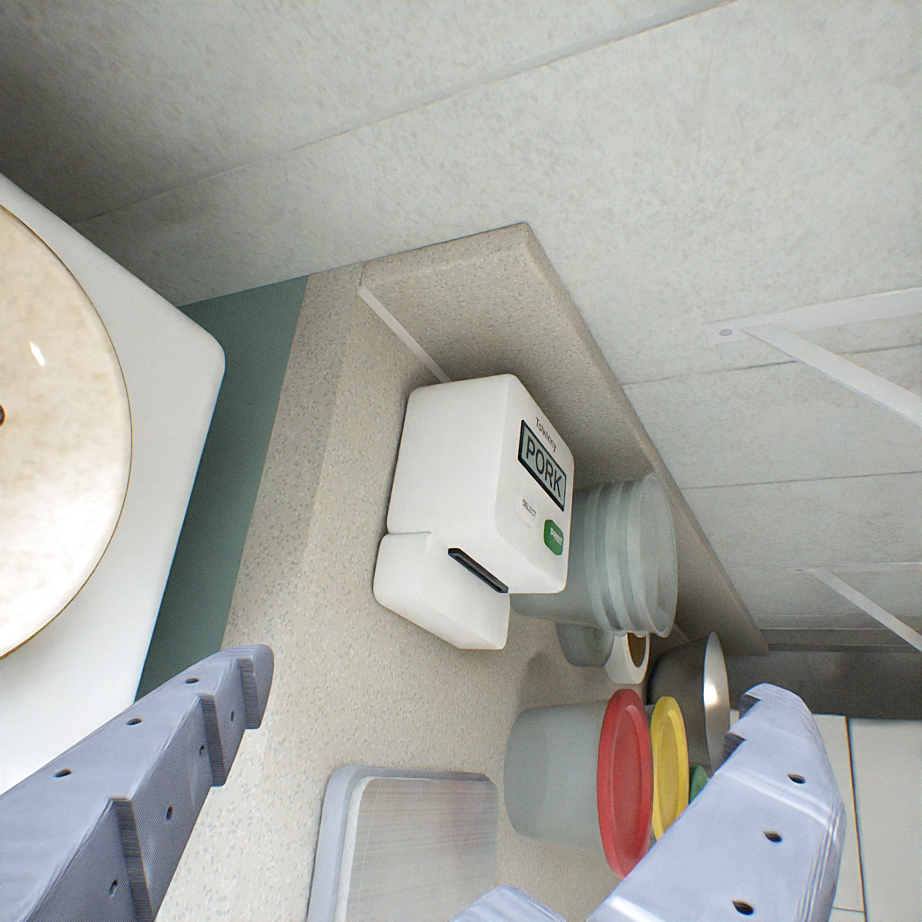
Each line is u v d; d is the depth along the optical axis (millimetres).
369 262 430
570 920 617
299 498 378
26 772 252
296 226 412
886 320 431
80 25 313
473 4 287
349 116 341
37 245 247
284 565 364
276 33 307
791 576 866
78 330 262
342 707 377
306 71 322
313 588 365
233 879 307
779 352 470
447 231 403
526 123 334
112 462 267
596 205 374
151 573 304
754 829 72
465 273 404
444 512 406
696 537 733
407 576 397
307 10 296
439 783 412
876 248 380
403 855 374
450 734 470
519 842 545
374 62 314
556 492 473
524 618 591
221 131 357
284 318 443
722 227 378
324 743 362
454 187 373
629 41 293
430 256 409
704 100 314
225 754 100
